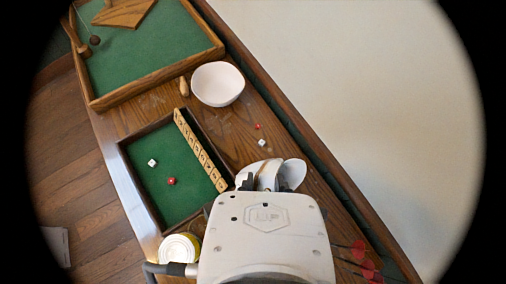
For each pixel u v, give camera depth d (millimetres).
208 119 596
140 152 532
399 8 214
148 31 686
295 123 546
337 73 361
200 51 668
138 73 615
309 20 350
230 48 717
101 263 1067
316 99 451
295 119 537
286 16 394
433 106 240
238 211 171
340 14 291
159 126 560
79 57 584
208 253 131
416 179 317
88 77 594
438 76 216
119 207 1199
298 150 585
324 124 472
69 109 1406
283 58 479
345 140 436
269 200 187
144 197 465
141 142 542
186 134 529
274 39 470
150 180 508
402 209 378
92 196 1203
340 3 280
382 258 526
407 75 252
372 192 438
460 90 199
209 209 208
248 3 479
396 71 263
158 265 141
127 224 1169
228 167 508
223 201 187
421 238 361
